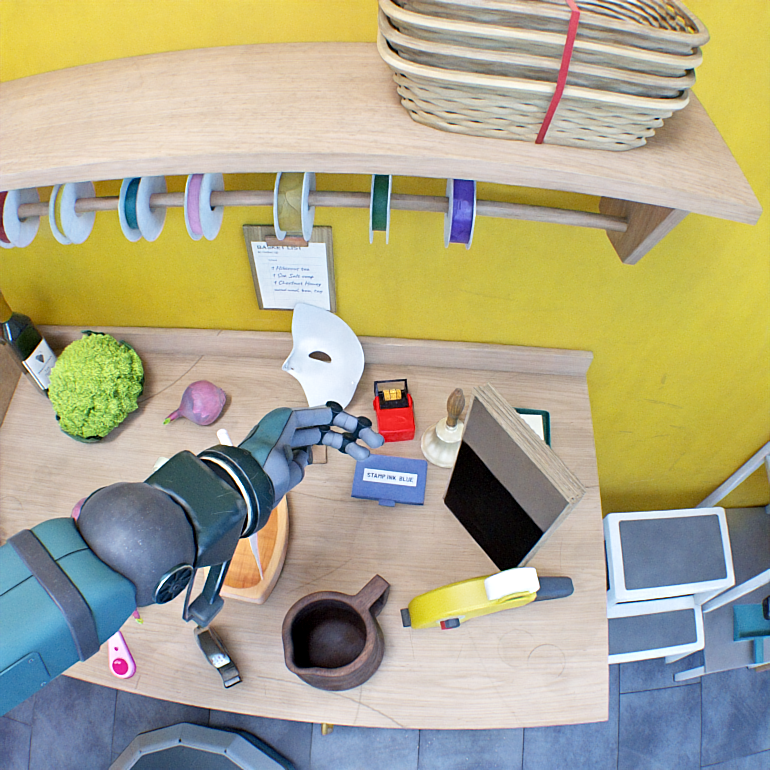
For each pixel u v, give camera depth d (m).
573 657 0.792
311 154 0.448
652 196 0.455
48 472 0.922
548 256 0.834
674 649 1.401
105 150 0.456
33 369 0.914
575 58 0.377
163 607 0.816
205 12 0.526
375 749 1.459
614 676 1.567
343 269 0.884
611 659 1.397
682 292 0.868
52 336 1.022
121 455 0.947
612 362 1.043
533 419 0.982
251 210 0.788
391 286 0.912
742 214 0.454
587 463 0.963
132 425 0.978
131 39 0.546
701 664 1.567
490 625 0.821
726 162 0.478
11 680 0.226
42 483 0.910
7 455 0.933
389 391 0.991
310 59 0.537
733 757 1.378
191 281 0.917
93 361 0.882
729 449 1.320
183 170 0.461
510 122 0.442
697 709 1.485
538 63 0.374
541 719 0.742
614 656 1.401
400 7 0.379
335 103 0.487
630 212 0.624
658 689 1.534
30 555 0.264
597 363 1.049
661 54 0.358
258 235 0.817
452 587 0.753
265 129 0.464
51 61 0.556
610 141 0.451
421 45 0.377
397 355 1.029
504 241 0.816
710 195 0.445
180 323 1.011
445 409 1.011
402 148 0.450
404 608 0.817
